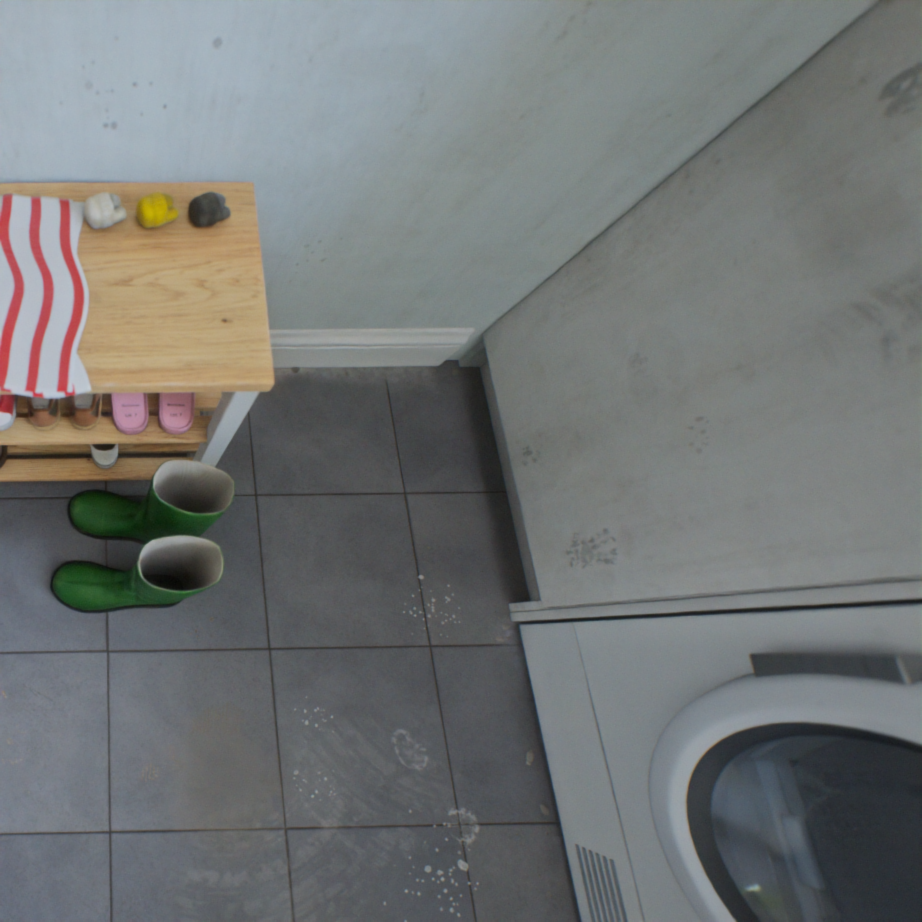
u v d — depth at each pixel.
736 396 0.617
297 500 1.048
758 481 0.597
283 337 1.027
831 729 0.529
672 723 0.672
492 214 0.746
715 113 0.608
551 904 0.870
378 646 0.977
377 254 0.820
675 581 0.685
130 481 1.055
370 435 1.086
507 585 1.008
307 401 1.104
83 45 0.528
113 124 0.608
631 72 0.562
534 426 0.908
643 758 0.745
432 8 0.502
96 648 0.971
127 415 0.791
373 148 0.643
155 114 0.597
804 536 0.558
